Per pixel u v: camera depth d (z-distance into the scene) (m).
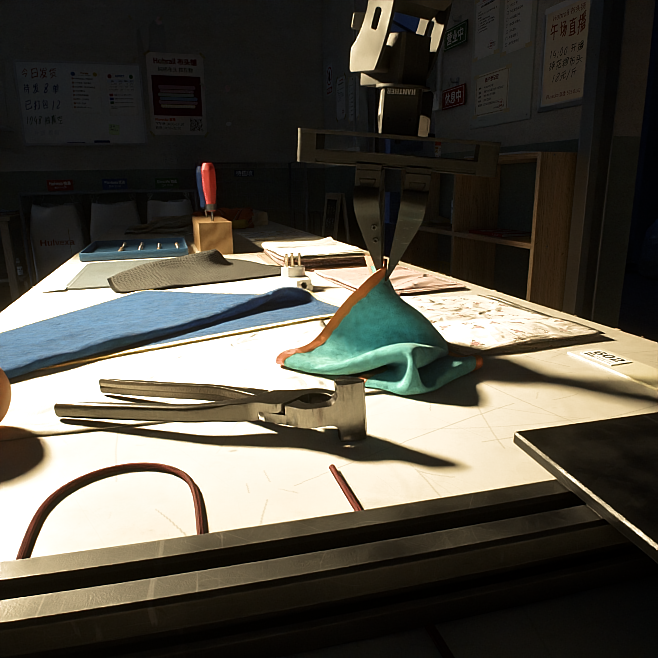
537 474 0.265
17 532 0.224
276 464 0.279
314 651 0.165
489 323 0.506
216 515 0.236
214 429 0.320
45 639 0.141
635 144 1.624
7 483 0.262
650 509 0.175
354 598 0.168
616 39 1.524
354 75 3.557
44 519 0.233
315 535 0.175
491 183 2.122
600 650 0.163
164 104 3.948
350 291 0.730
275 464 0.279
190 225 1.739
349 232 3.984
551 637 0.168
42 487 0.258
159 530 0.225
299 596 0.157
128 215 3.656
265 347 0.480
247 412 0.309
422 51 0.370
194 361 0.444
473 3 2.198
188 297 0.689
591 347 0.469
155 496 0.251
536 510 0.193
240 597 0.152
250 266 0.949
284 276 0.750
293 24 4.087
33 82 3.642
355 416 0.299
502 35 2.024
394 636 0.170
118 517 0.234
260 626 0.160
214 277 0.824
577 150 1.728
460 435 0.309
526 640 0.168
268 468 0.275
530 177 1.966
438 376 0.381
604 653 0.162
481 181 2.106
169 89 3.933
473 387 0.381
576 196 1.640
